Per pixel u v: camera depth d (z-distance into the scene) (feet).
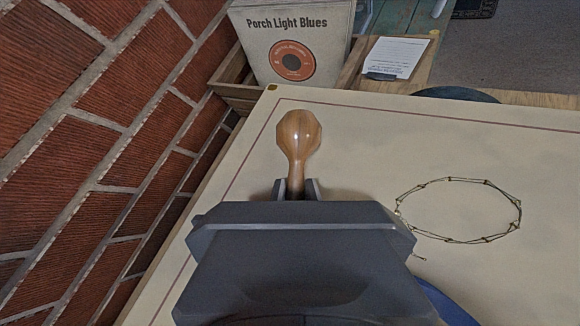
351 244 0.260
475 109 0.581
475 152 0.538
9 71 0.530
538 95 1.050
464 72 3.719
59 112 0.649
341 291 0.195
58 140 0.665
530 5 3.933
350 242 0.264
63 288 0.849
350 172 0.596
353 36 0.957
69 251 0.817
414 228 0.497
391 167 0.574
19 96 0.560
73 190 0.753
